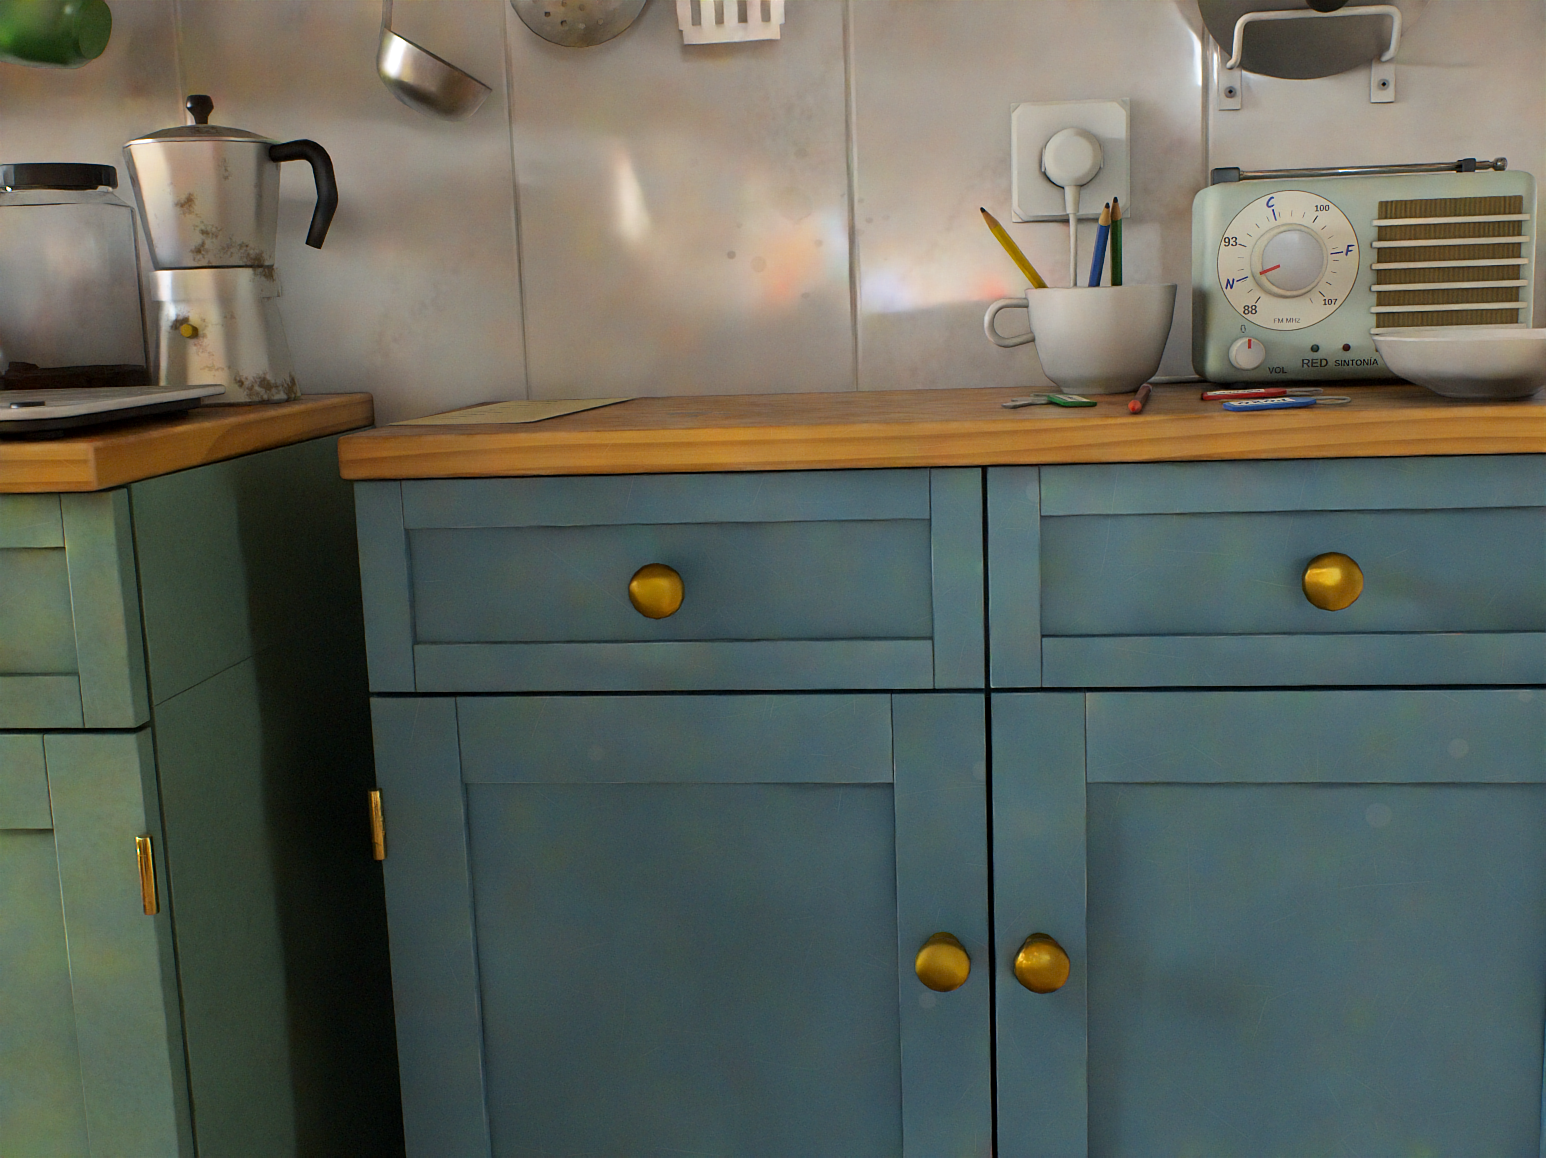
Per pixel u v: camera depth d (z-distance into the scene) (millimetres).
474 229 1252
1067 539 966
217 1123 1002
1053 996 1006
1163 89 1178
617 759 1012
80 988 946
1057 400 1017
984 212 1061
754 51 1206
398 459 978
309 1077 1138
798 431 947
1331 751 961
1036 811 987
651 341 1250
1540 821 962
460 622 1017
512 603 1012
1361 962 988
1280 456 919
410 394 1279
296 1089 1117
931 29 1189
